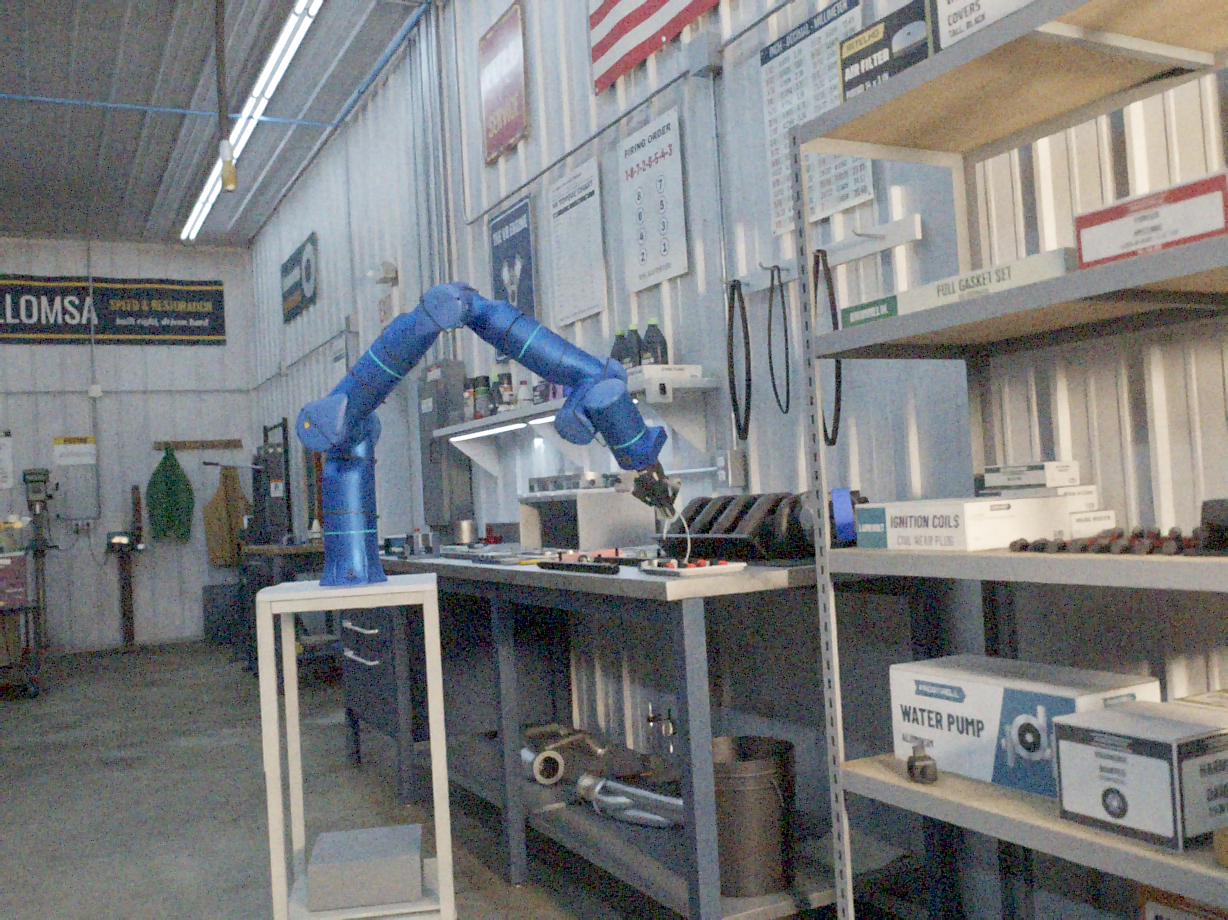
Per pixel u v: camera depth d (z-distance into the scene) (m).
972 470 2.600
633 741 4.140
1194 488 2.099
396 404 7.045
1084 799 1.786
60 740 5.871
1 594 7.342
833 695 2.273
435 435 5.120
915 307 2.079
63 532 9.970
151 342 10.371
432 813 4.080
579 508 3.704
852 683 3.011
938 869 2.596
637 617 2.521
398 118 6.424
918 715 2.243
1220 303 1.968
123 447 10.233
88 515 10.069
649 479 2.550
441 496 5.500
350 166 7.384
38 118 7.052
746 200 3.371
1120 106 2.180
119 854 3.775
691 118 3.608
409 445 7.051
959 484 2.635
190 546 10.444
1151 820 1.678
